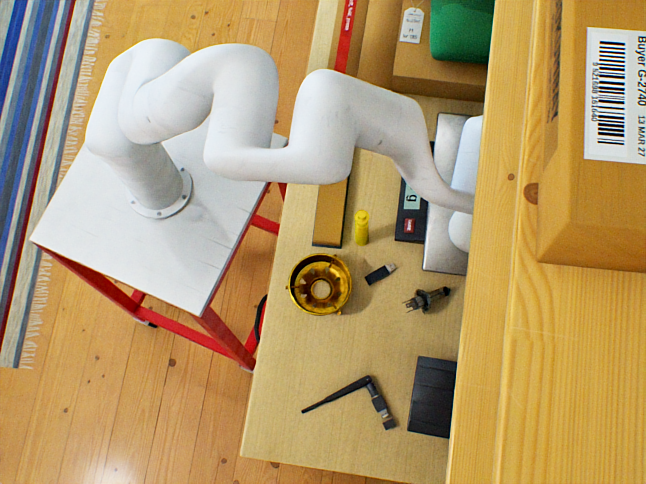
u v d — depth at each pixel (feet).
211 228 4.940
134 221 4.978
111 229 4.969
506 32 3.504
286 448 4.402
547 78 2.112
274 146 5.081
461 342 3.125
